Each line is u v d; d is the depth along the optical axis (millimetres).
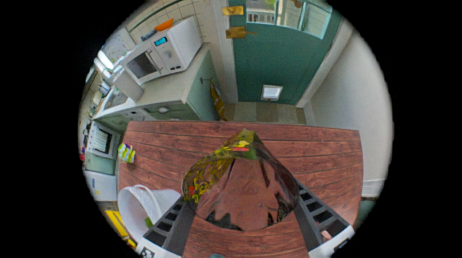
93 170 526
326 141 346
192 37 453
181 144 386
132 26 241
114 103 552
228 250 221
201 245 230
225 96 1366
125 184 321
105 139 947
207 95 793
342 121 627
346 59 406
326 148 336
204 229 263
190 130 405
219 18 431
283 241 219
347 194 238
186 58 464
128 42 367
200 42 571
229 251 218
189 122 418
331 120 789
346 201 225
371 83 226
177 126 416
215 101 826
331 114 785
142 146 395
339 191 257
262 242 230
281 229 245
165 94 453
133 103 475
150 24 329
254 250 215
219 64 875
